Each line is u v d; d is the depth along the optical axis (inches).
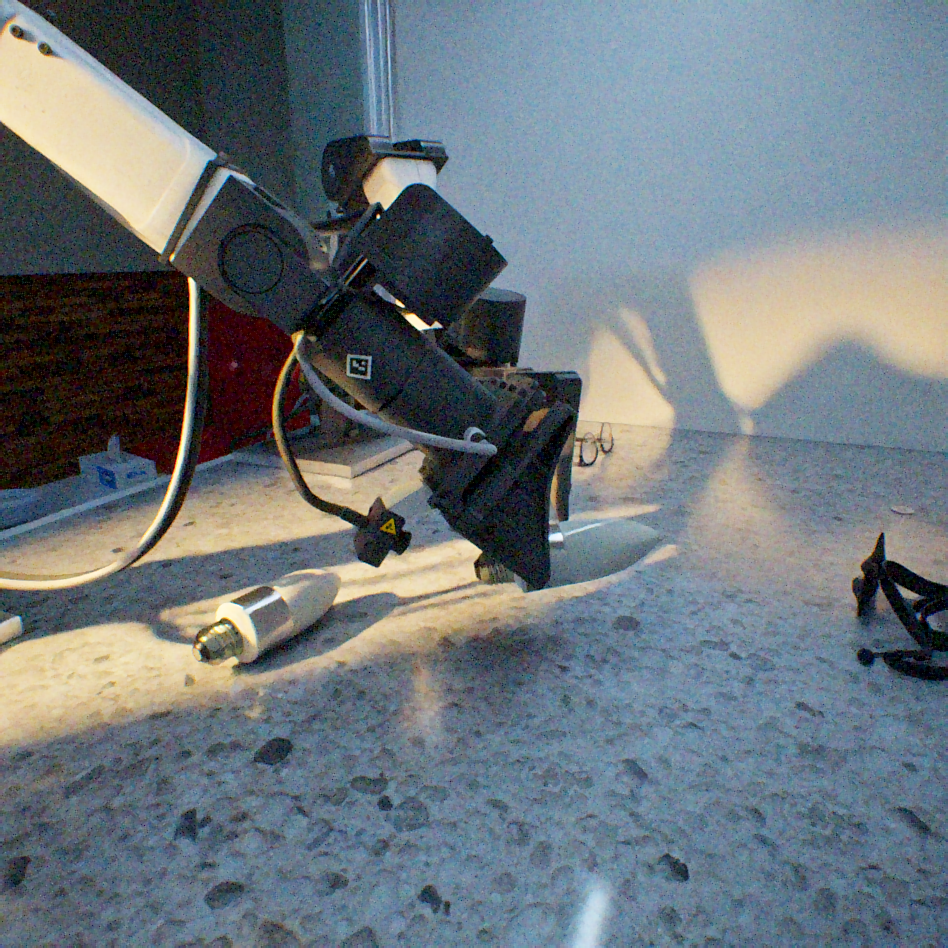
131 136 13.70
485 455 15.93
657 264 40.93
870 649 17.65
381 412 15.98
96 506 30.39
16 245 75.45
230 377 97.85
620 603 21.14
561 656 18.33
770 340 39.38
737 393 40.95
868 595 19.73
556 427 15.76
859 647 18.46
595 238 42.08
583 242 42.46
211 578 23.19
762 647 18.57
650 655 18.30
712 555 24.48
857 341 37.47
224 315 95.39
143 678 17.51
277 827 12.77
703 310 40.52
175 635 19.58
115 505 30.49
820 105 35.24
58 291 80.17
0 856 12.08
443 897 11.30
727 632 19.37
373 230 14.70
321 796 13.54
